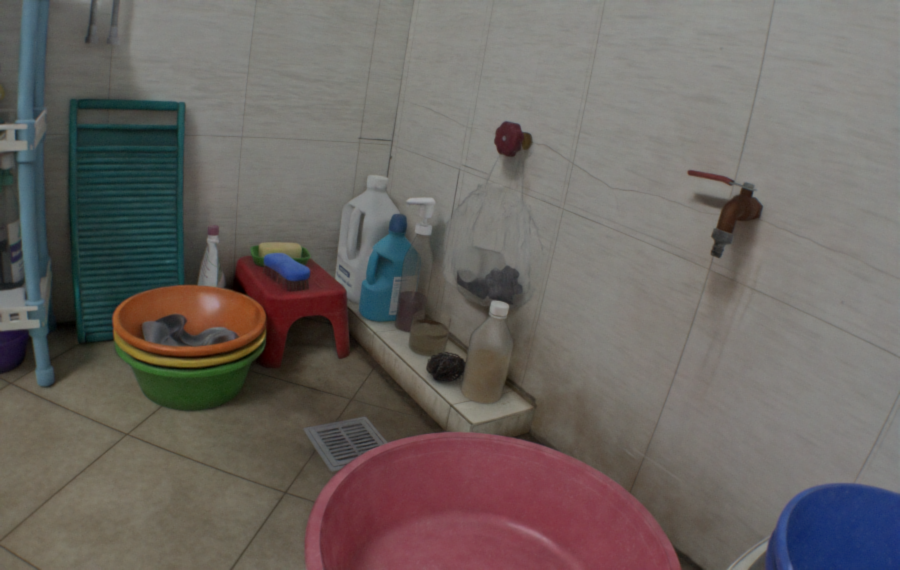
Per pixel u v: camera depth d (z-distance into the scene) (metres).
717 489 0.748
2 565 0.554
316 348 1.272
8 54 0.883
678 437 0.805
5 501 0.651
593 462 0.951
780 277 0.661
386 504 0.760
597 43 0.875
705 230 0.750
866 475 0.566
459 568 0.726
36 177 0.979
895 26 0.495
